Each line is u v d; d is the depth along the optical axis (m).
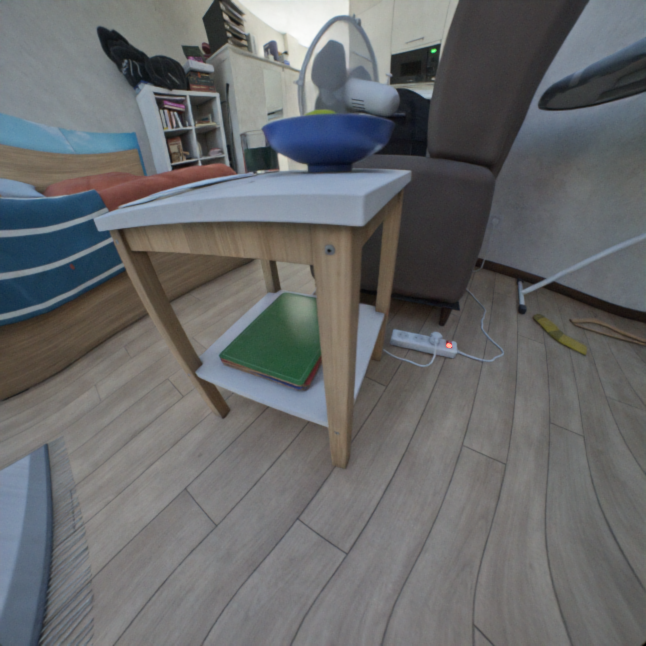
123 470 0.454
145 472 0.461
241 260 1.391
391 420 0.588
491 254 1.248
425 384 0.674
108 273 0.772
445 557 0.331
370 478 0.476
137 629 0.262
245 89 1.960
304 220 0.159
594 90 0.527
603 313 0.932
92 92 1.390
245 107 2.080
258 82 2.023
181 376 0.717
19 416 0.547
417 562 0.332
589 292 0.971
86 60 1.338
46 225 0.556
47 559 0.316
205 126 1.971
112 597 0.284
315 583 0.313
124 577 0.299
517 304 1.002
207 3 1.709
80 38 1.306
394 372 0.716
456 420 0.574
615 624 0.260
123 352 0.809
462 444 0.520
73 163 1.414
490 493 0.417
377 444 0.539
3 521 0.359
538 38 0.343
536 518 0.352
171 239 0.248
